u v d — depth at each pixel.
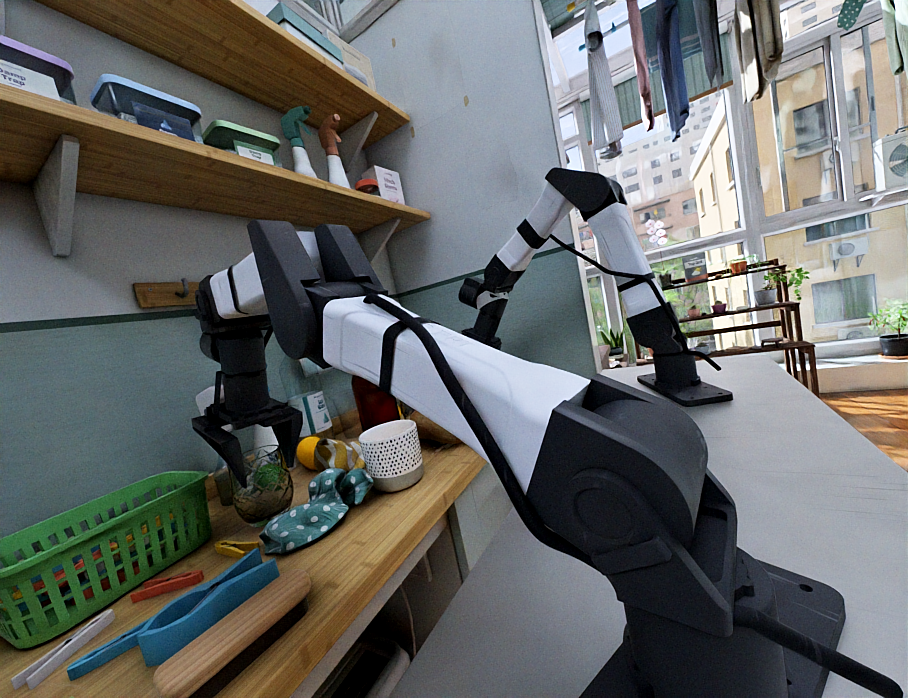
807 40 2.343
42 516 0.503
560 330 1.025
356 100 0.969
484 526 0.624
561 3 2.234
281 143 0.942
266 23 0.694
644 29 2.067
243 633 0.280
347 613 0.335
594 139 1.906
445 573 0.573
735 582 0.148
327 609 0.327
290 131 0.859
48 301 0.536
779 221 2.577
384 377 0.251
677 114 1.782
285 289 0.279
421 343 0.226
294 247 0.295
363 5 1.642
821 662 0.130
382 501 0.514
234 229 0.800
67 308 0.553
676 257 2.945
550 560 0.282
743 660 0.138
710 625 0.127
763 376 0.590
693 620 0.131
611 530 0.147
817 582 0.206
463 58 1.014
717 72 1.706
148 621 0.319
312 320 0.274
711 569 0.151
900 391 2.215
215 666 0.262
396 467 0.522
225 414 0.481
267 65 0.789
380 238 1.107
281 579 0.334
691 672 0.145
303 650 0.293
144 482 0.557
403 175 1.184
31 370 0.513
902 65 1.781
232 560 0.445
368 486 0.495
